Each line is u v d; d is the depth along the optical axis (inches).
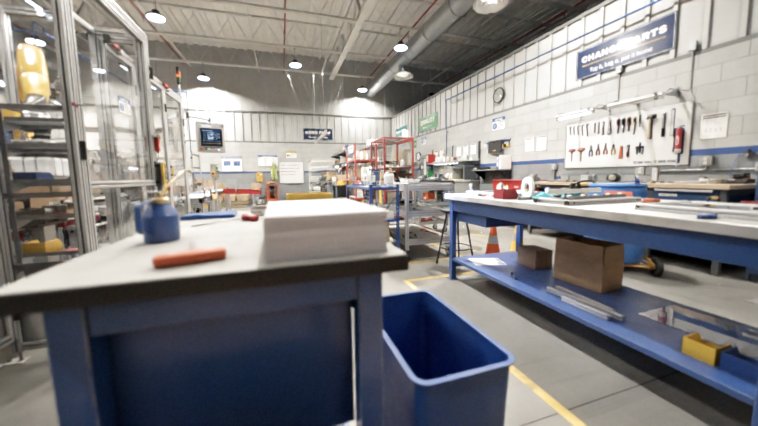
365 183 157.82
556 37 201.75
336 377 24.17
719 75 126.41
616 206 62.57
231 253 21.99
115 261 20.22
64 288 15.36
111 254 22.15
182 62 393.99
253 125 439.88
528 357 63.70
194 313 18.69
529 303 90.42
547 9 330.60
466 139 303.74
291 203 28.67
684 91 137.90
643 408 49.15
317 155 471.32
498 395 27.23
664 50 144.40
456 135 320.68
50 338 16.38
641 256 116.33
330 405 24.24
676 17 139.30
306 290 20.74
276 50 432.03
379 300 22.31
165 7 315.30
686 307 67.24
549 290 77.55
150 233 25.45
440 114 352.78
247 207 402.08
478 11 214.31
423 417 25.16
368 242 21.33
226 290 17.68
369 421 23.04
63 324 16.50
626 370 58.80
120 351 19.34
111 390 18.94
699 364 47.16
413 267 127.95
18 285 15.73
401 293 43.27
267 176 451.54
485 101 274.78
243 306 19.56
